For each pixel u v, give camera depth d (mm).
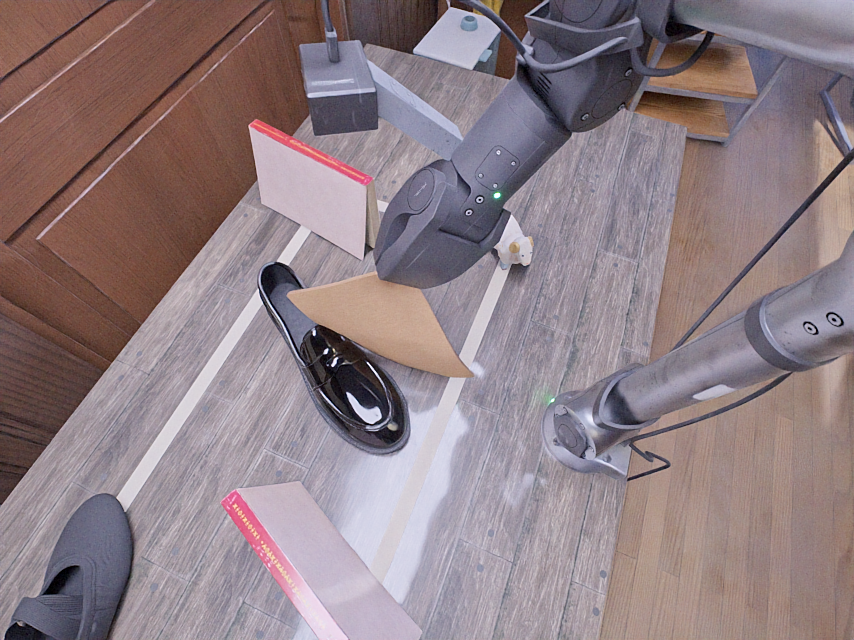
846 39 170
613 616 1119
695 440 1333
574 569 505
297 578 377
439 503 536
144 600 484
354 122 307
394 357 564
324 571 418
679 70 270
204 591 489
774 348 249
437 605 486
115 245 730
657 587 1150
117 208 711
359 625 389
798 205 1791
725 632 1104
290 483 517
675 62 1816
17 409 580
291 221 739
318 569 412
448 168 381
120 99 650
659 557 1183
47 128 571
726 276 1619
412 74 931
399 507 533
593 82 288
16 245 590
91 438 566
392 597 486
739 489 1268
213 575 496
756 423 1360
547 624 479
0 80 511
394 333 521
